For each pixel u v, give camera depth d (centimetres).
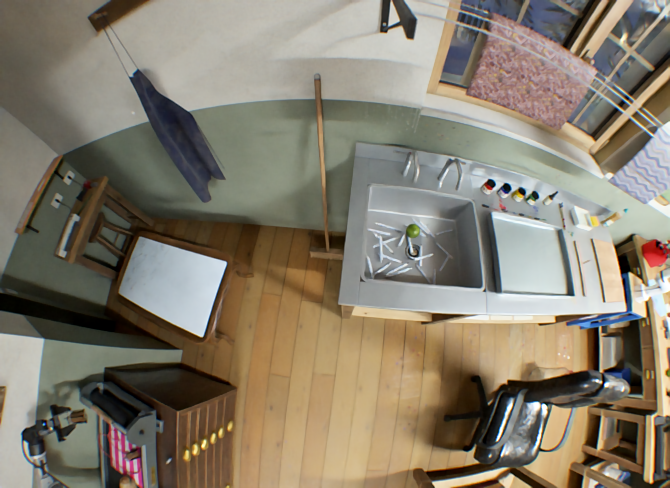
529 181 92.0
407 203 105.2
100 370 71.8
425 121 79.4
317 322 161.2
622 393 38.0
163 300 126.5
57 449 31.8
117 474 46.9
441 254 105.8
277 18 46.0
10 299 51.0
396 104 74.6
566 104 29.3
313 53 58.5
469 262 93.5
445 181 97.8
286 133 94.8
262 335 157.8
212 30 46.8
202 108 79.7
